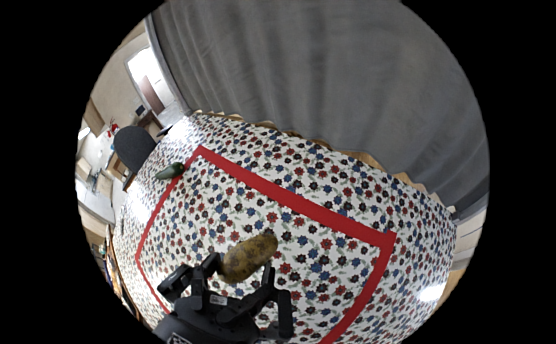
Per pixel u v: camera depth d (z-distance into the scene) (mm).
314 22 118
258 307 76
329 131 338
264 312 161
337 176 316
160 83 2741
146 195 349
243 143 412
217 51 246
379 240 217
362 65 151
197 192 333
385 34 74
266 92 345
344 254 219
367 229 237
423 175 224
